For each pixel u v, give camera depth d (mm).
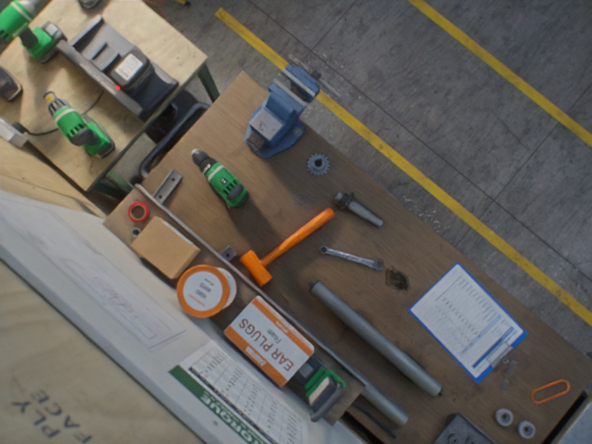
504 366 1631
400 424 1572
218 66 2660
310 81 1556
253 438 848
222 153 1700
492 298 1649
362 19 2682
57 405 552
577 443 1608
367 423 1616
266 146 1686
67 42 1738
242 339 1298
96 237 1253
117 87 1633
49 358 626
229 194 1446
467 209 2585
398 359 1562
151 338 903
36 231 945
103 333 764
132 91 1672
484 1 2689
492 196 2591
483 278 1658
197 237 1421
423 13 2684
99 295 896
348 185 1688
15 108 1717
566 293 2543
